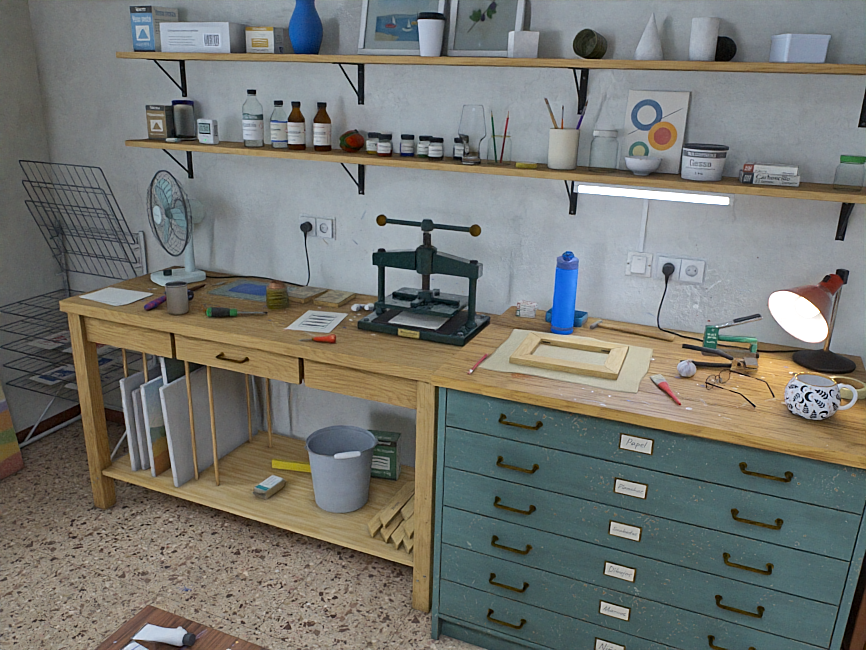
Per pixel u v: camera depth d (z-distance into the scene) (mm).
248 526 2842
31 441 3412
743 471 1721
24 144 3186
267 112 2795
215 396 2921
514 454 1990
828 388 1741
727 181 2107
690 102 2207
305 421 3158
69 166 3276
